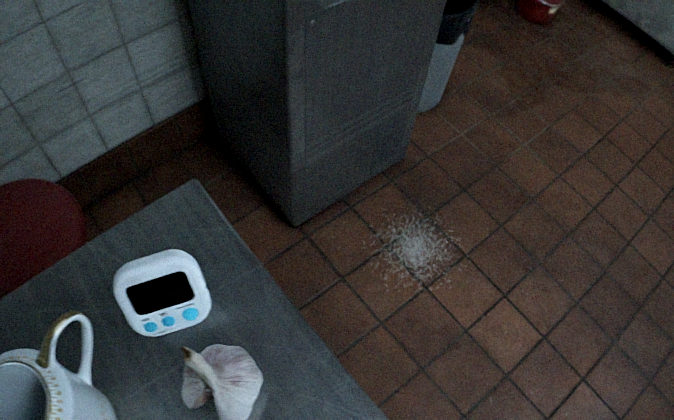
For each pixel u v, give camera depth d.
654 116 1.699
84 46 0.969
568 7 2.032
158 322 0.338
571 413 1.114
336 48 0.856
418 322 1.222
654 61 1.893
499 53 1.793
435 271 1.299
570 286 1.299
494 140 1.554
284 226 1.340
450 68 1.454
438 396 1.127
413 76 1.120
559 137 1.587
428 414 1.103
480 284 1.287
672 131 1.667
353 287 1.261
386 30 0.911
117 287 0.313
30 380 0.281
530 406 1.121
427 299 1.256
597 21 2.000
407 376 1.149
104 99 1.117
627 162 1.558
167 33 1.104
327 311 1.223
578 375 1.166
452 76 1.698
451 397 1.127
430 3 0.934
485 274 1.303
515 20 1.924
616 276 1.323
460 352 1.187
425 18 0.965
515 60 1.780
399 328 1.211
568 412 1.115
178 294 0.334
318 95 0.931
